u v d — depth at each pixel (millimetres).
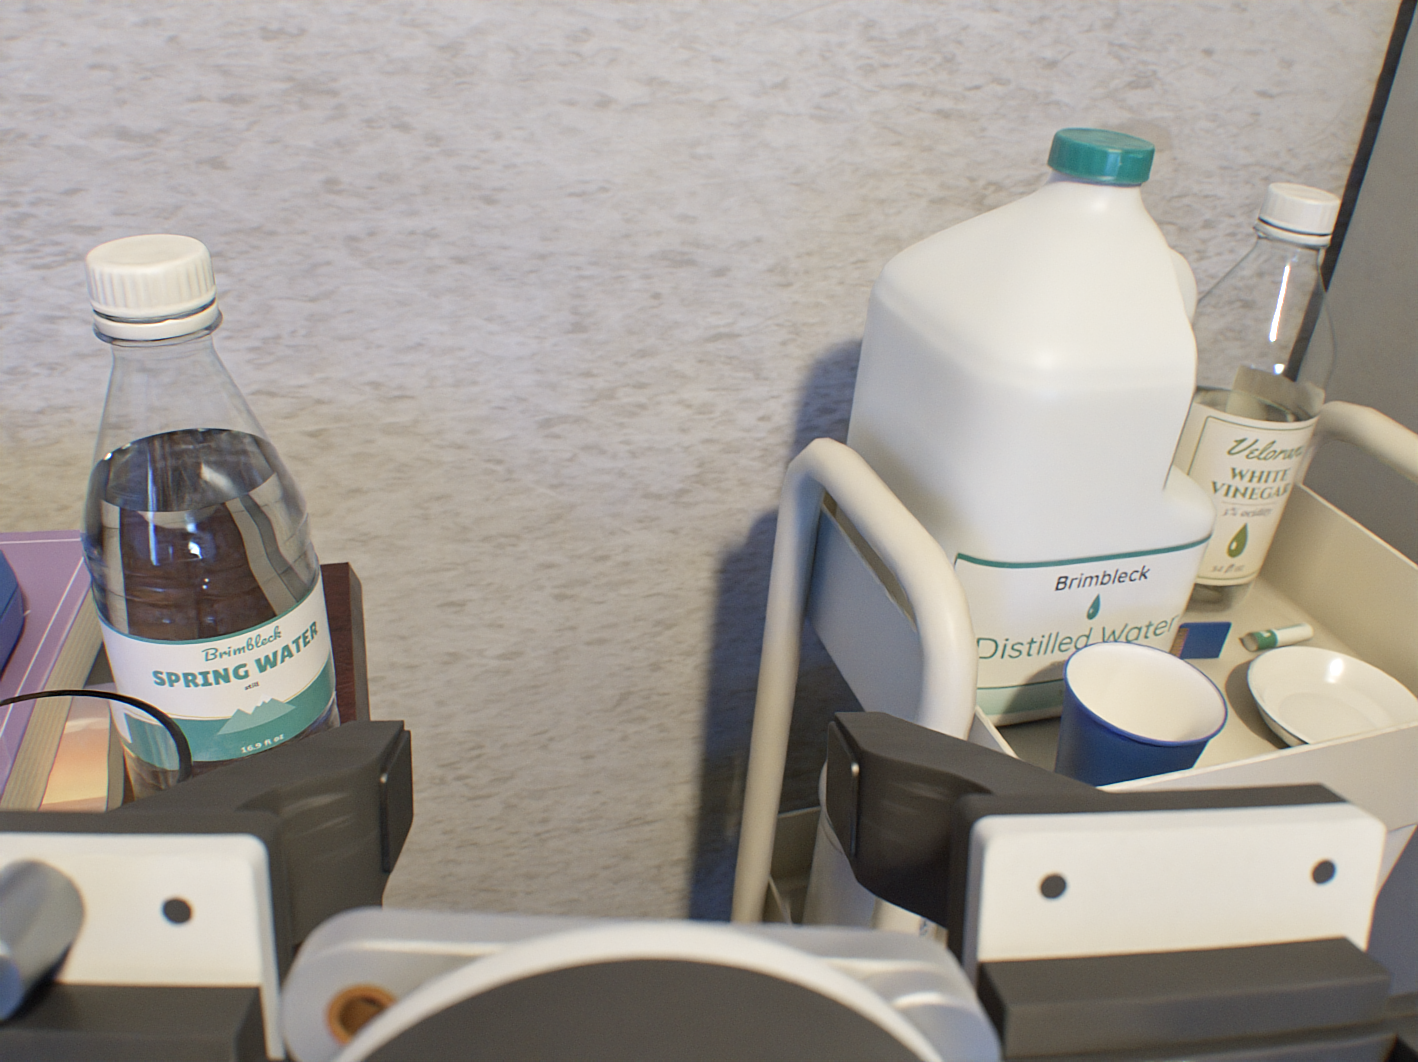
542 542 675
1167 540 495
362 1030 84
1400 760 460
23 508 565
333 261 551
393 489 626
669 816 840
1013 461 450
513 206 564
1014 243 465
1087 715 441
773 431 685
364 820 151
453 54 518
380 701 701
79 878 96
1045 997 100
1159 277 455
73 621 395
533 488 654
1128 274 451
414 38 509
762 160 592
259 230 532
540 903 846
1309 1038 102
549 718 751
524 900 839
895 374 503
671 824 846
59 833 99
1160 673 478
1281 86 666
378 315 572
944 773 150
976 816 109
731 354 647
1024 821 107
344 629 485
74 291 519
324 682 352
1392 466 577
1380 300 693
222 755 331
